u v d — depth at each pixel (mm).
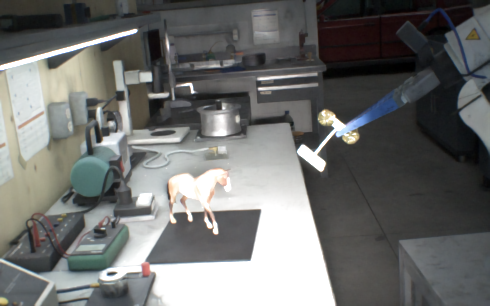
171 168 1978
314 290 1090
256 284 1131
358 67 11077
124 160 1810
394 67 10677
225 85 5210
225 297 1091
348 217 3809
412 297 1376
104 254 1245
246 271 1188
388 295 2807
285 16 5067
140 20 2014
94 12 2297
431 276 1195
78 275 1232
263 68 4541
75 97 1923
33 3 1678
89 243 1299
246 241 1323
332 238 3505
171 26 5099
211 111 2318
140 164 2060
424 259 1271
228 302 1072
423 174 4547
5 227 1400
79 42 1400
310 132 5245
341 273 3063
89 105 1946
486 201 3892
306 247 1277
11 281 1013
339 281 2981
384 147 5402
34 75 1642
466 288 1137
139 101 3000
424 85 845
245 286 1127
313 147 4727
